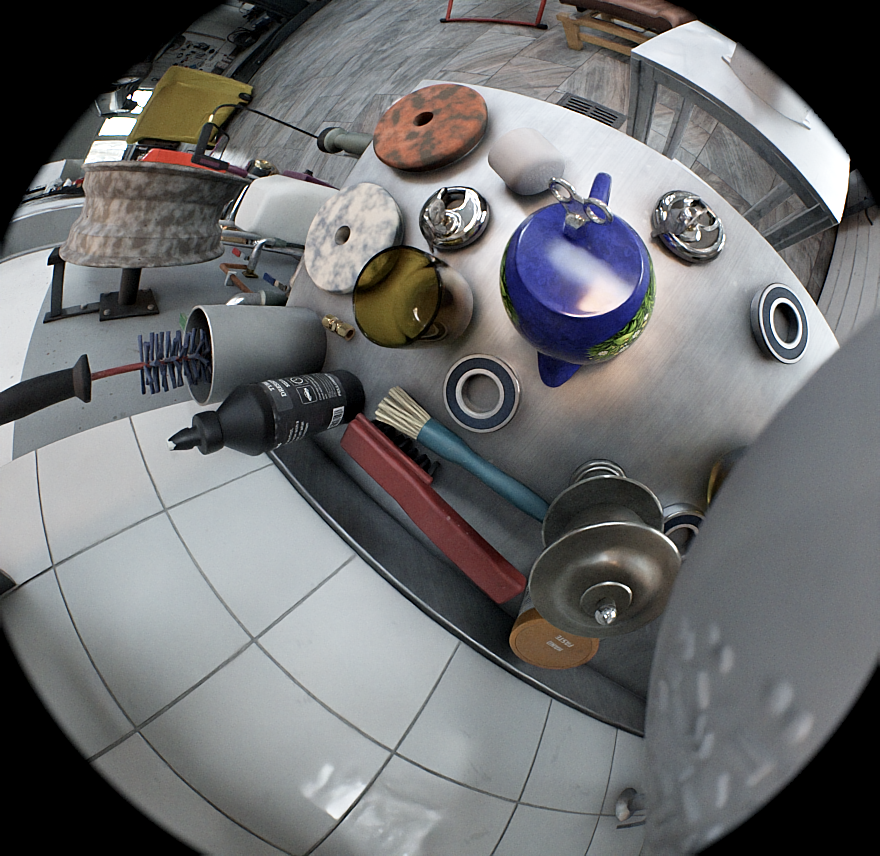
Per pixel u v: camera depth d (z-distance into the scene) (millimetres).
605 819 93
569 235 107
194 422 179
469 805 116
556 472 266
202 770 52
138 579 133
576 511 198
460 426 293
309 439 380
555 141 175
